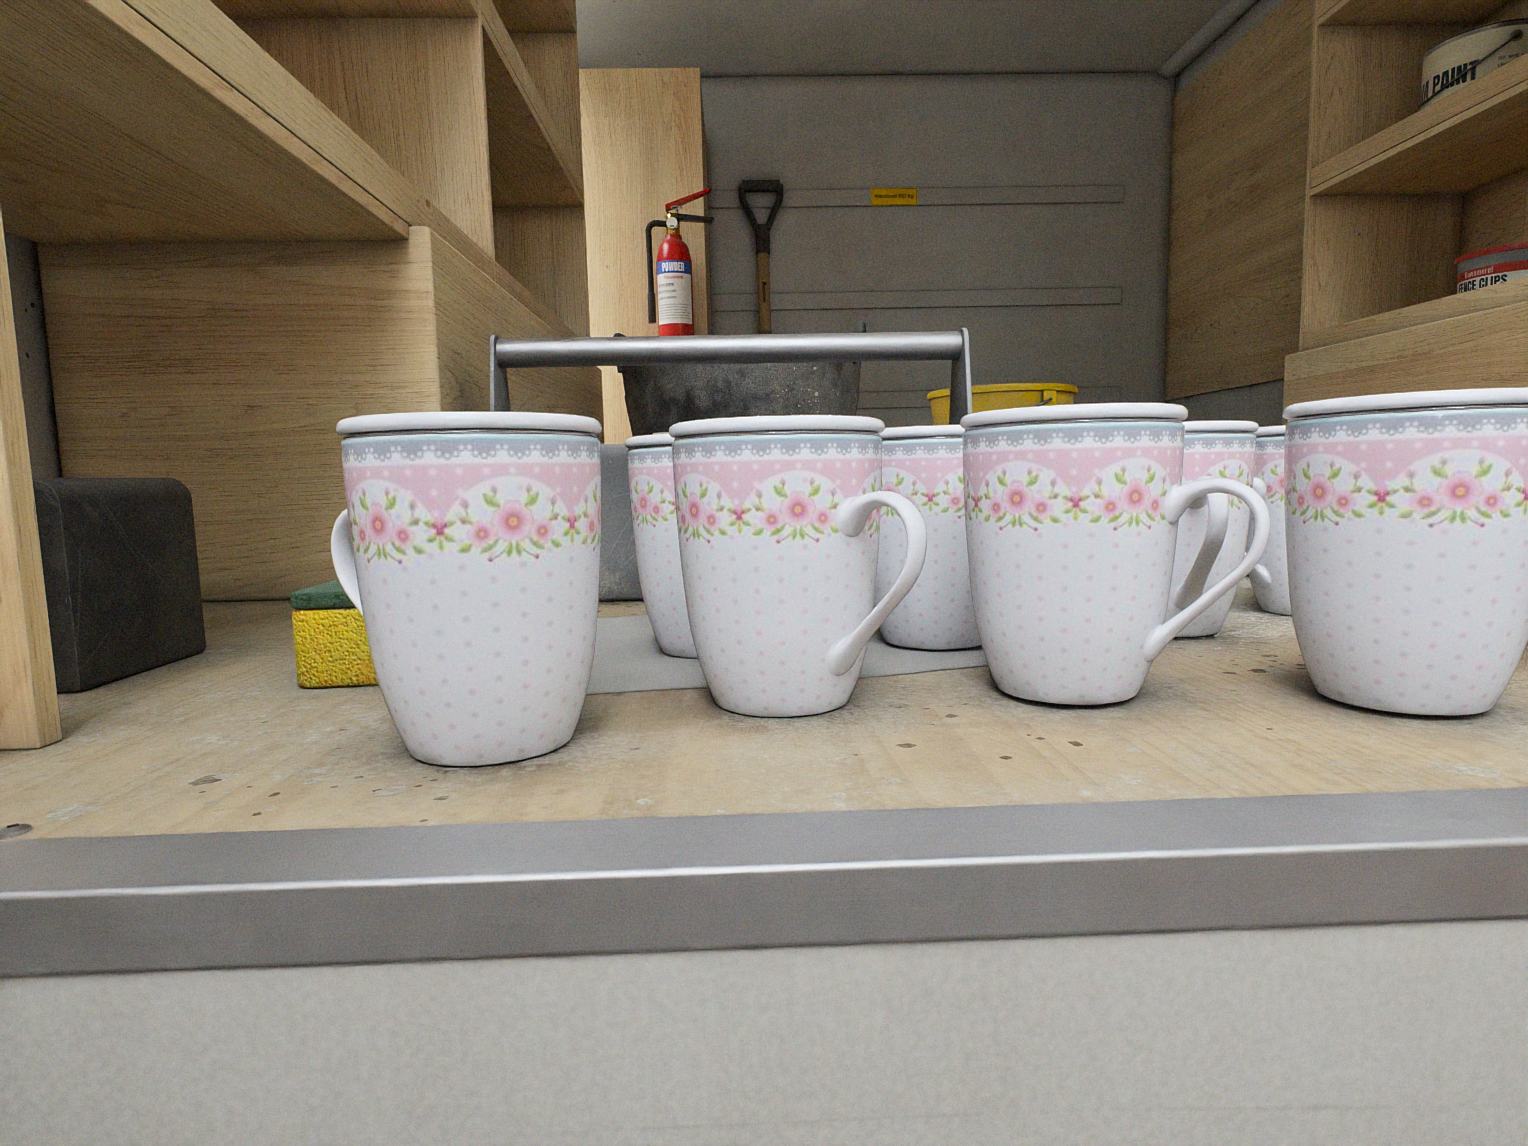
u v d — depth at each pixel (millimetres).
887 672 408
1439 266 1612
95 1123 210
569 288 1568
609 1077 213
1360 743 290
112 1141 211
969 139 2630
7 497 308
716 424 314
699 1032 212
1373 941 215
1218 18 2304
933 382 2706
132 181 556
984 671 408
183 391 711
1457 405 291
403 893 204
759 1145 216
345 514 327
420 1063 211
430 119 927
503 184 1429
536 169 1364
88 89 428
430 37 918
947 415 1774
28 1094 209
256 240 693
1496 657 302
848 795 253
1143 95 2632
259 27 912
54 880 208
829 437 314
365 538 273
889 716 335
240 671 448
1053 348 2706
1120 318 2702
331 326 709
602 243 2193
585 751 301
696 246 2201
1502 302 1200
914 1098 216
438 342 719
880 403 2702
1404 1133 221
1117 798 246
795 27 2318
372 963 208
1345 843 212
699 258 2205
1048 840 217
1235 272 2331
